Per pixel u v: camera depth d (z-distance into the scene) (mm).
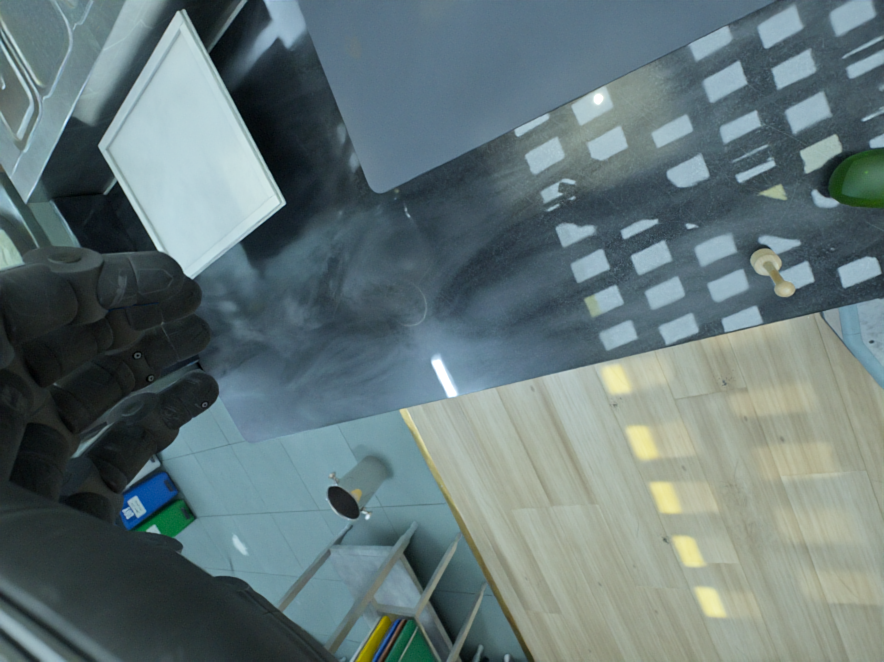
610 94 416
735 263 417
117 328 152
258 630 52
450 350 618
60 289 114
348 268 653
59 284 114
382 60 507
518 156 477
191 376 196
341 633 1694
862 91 337
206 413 2841
